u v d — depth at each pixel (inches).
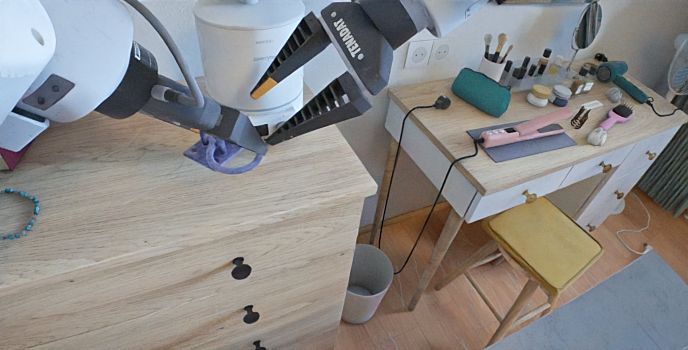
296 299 31.34
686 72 50.75
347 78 13.48
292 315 33.26
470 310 54.86
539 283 38.59
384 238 63.49
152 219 20.44
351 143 47.38
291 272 27.83
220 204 21.68
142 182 22.40
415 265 60.02
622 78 47.29
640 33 58.90
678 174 68.11
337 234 26.84
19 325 19.34
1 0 3.90
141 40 28.48
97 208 20.61
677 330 17.44
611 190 51.10
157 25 9.25
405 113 40.20
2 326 18.76
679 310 18.38
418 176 59.49
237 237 22.24
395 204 62.53
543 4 44.37
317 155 25.59
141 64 10.09
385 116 46.58
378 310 53.83
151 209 20.95
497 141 35.00
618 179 48.99
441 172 37.31
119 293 21.21
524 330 17.35
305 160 25.11
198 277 23.38
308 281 29.98
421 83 43.78
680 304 18.67
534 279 39.91
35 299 18.54
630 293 19.17
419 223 66.58
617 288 19.38
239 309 28.46
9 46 3.71
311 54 16.02
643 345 16.86
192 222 20.55
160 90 10.36
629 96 47.53
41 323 20.05
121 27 8.58
